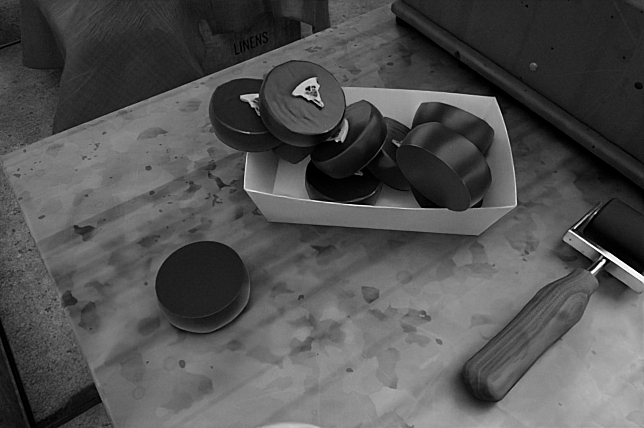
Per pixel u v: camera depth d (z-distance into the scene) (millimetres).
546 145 441
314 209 358
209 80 496
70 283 359
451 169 297
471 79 496
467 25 484
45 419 1061
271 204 362
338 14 1979
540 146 440
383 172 379
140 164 428
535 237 382
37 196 407
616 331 336
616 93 391
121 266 367
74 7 1311
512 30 444
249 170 366
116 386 315
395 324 339
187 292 328
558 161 429
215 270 337
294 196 406
